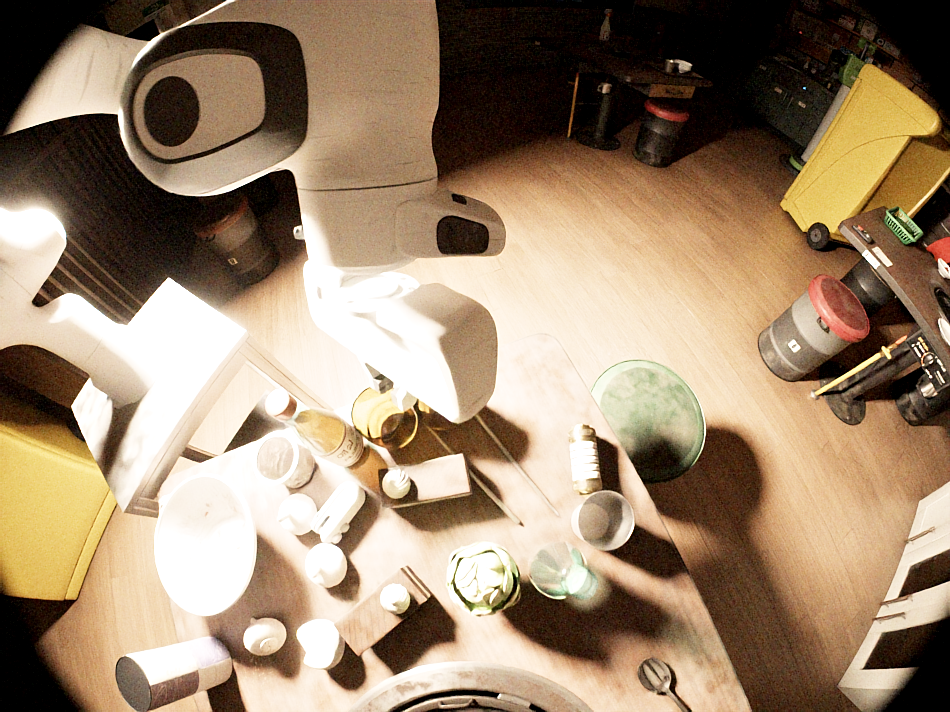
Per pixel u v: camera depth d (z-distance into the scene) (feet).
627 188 6.388
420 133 0.502
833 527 3.013
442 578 1.275
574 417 1.604
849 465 3.380
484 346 0.664
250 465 1.519
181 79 0.268
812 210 5.434
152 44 0.233
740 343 4.465
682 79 4.646
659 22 10.400
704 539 3.220
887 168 3.219
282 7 0.284
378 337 0.762
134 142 0.298
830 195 4.810
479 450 1.545
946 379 1.693
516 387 1.692
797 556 2.935
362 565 1.300
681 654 1.039
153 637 2.578
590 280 5.091
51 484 2.351
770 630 2.562
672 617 1.127
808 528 3.078
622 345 4.510
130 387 1.508
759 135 8.765
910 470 3.126
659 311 4.777
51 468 2.357
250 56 0.287
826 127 5.897
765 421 3.845
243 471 1.503
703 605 1.135
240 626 1.126
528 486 1.456
